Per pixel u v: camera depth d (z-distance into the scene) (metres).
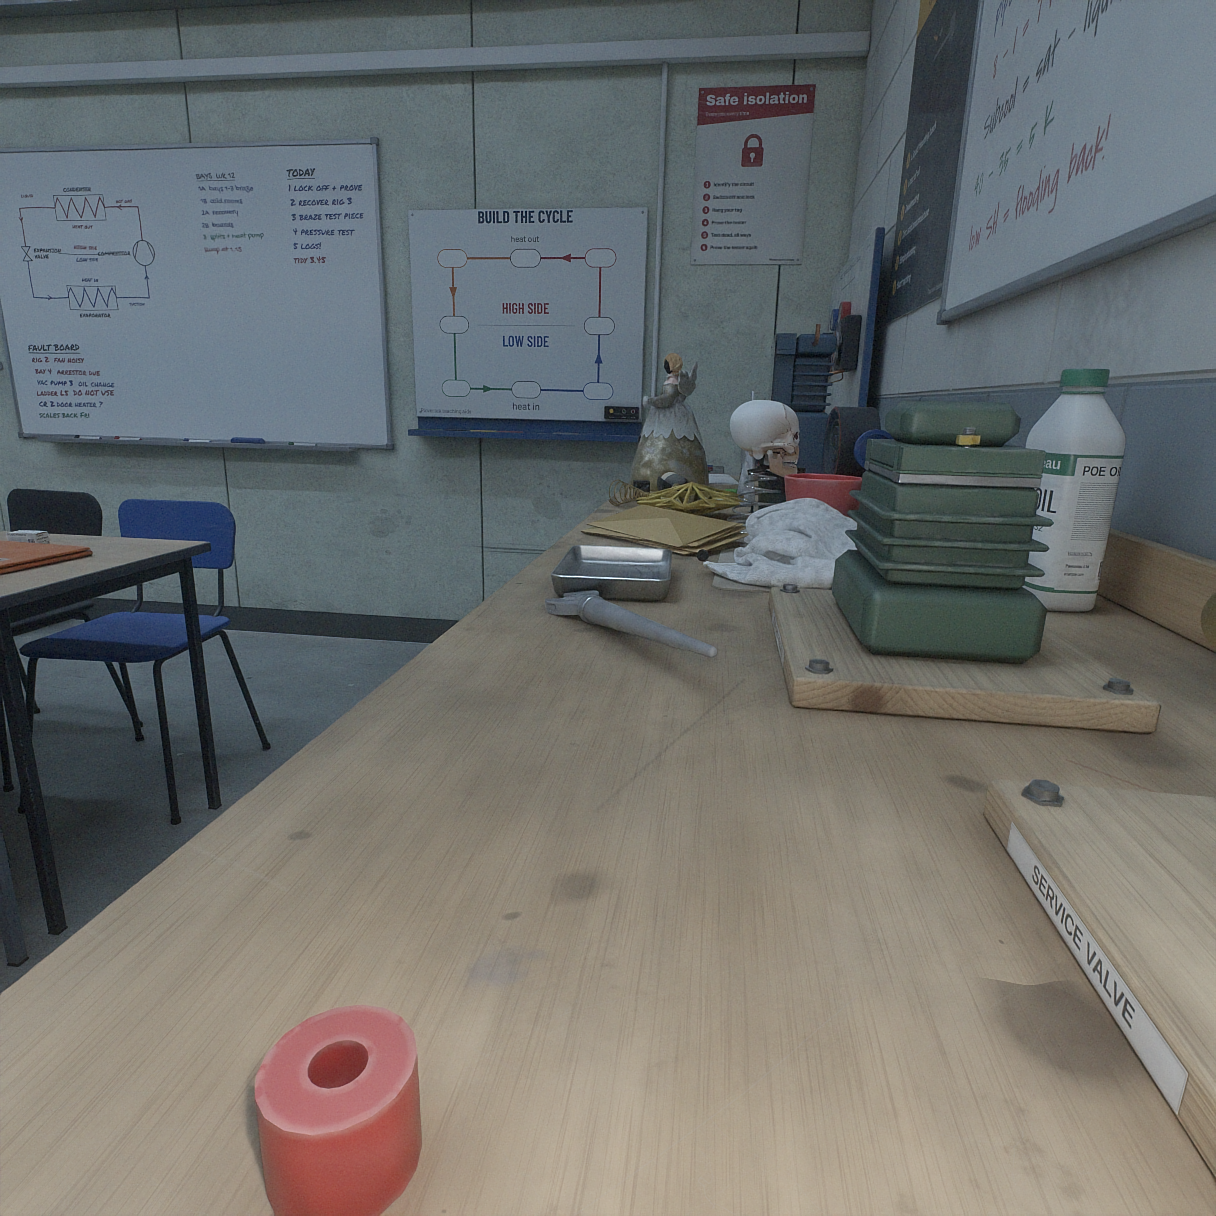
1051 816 0.326
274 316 3.203
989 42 1.311
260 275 3.168
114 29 3.022
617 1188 0.189
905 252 1.896
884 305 2.135
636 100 2.819
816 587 0.792
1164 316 0.762
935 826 0.357
